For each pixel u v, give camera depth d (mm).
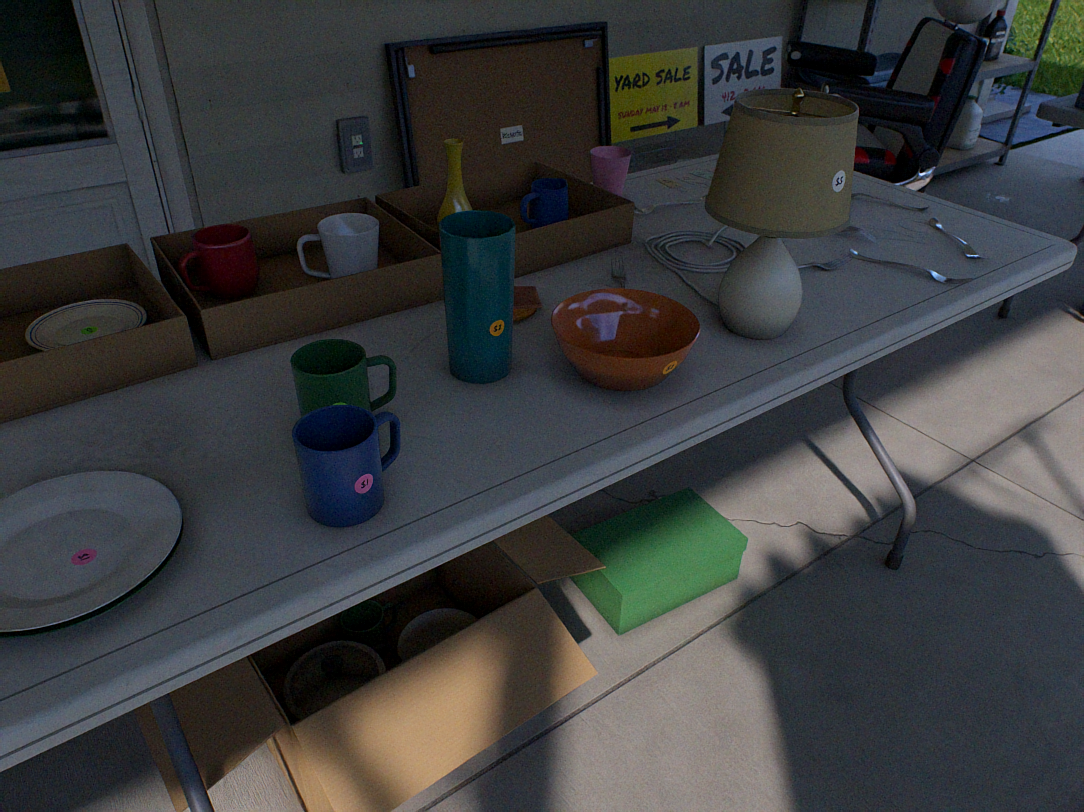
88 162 2096
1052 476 2116
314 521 825
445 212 1369
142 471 884
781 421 2295
